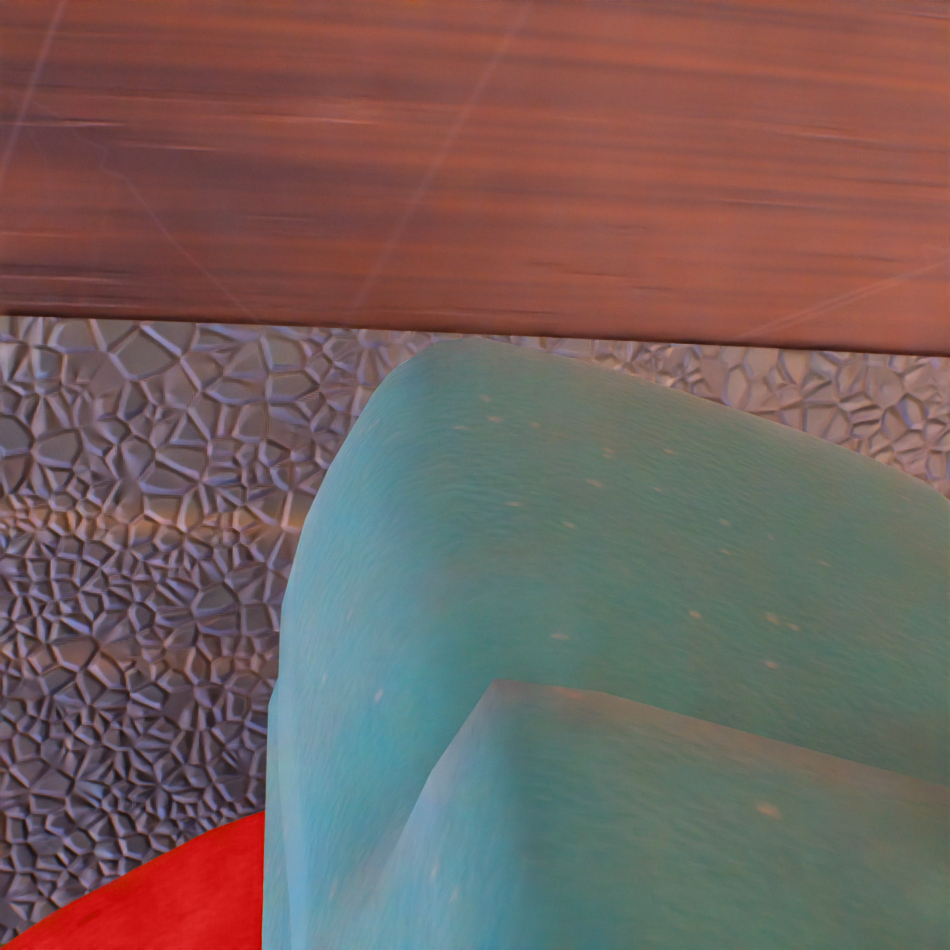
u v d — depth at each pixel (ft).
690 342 0.286
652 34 0.270
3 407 0.270
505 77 0.268
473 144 0.270
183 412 0.275
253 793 0.297
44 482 0.274
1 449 0.272
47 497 0.275
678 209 0.279
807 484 0.180
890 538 0.175
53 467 0.274
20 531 0.276
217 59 0.260
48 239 0.264
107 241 0.266
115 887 0.228
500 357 0.184
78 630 0.283
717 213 0.280
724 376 0.287
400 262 0.274
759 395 0.290
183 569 0.282
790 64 0.275
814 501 0.177
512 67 0.268
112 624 0.283
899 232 0.286
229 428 0.277
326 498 0.175
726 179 0.279
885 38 0.276
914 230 0.287
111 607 0.282
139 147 0.262
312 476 0.281
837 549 0.168
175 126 0.262
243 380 0.275
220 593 0.285
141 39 0.257
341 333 0.275
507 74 0.268
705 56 0.272
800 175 0.280
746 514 0.168
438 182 0.271
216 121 0.263
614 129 0.273
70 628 0.282
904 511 0.183
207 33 0.259
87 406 0.272
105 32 0.256
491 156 0.271
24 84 0.256
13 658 0.282
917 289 0.290
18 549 0.277
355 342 0.276
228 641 0.288
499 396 0.175
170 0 0.256
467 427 0.168
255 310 0.273
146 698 0.288
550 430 0.170
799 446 0.190
